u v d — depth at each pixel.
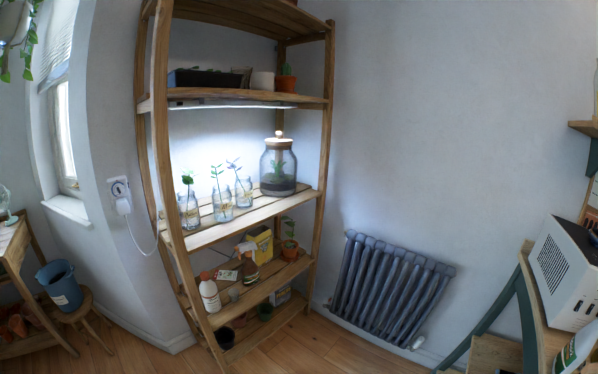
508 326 0.448
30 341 0.320
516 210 0.453
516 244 0.457
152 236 0.719
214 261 0.991
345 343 1.028
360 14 0.674
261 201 0.823
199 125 0.769
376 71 0.722
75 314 0.567
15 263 0.374
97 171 0.513
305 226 1.191
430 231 0.721
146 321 0.781
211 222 0.652
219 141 0.858
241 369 0.855
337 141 0.931
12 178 0.523
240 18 0.609
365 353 0.942
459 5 0.397
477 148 0.535
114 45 0.429
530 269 0.327
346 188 0.957
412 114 0.677
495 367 0.328
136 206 0.648
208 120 0.792
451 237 0.659
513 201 0.460
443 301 0.703
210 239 0.563
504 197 0.486
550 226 0.271
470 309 0.605
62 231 0.719
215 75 0.501
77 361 0.531
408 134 0.709
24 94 0.481
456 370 0.615
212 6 0.490
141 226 0.676
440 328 0.715
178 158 0.739
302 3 0.827
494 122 0.466
